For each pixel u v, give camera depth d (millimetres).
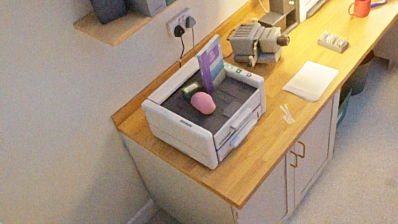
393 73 2789
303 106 1694
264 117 1686
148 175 1968
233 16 2140
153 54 1811
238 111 1500
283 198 1900
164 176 1800
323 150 2107
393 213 2094
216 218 1691
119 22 1371
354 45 1913
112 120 1774
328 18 2091
